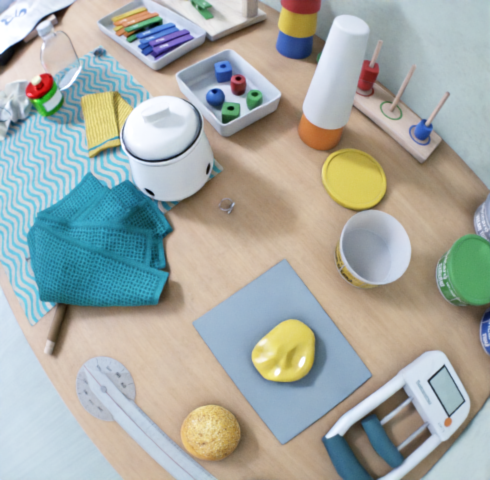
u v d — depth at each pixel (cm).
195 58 59.7
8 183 50.6
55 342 42.4
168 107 38.1
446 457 38.2
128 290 43.2
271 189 51.0
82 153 52.4
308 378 42.5
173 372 42.6
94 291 42.7
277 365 41.4
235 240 48.4
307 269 47.4
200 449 36.5
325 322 44.9
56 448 99.2
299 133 53.7
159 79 57.8
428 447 37.2
